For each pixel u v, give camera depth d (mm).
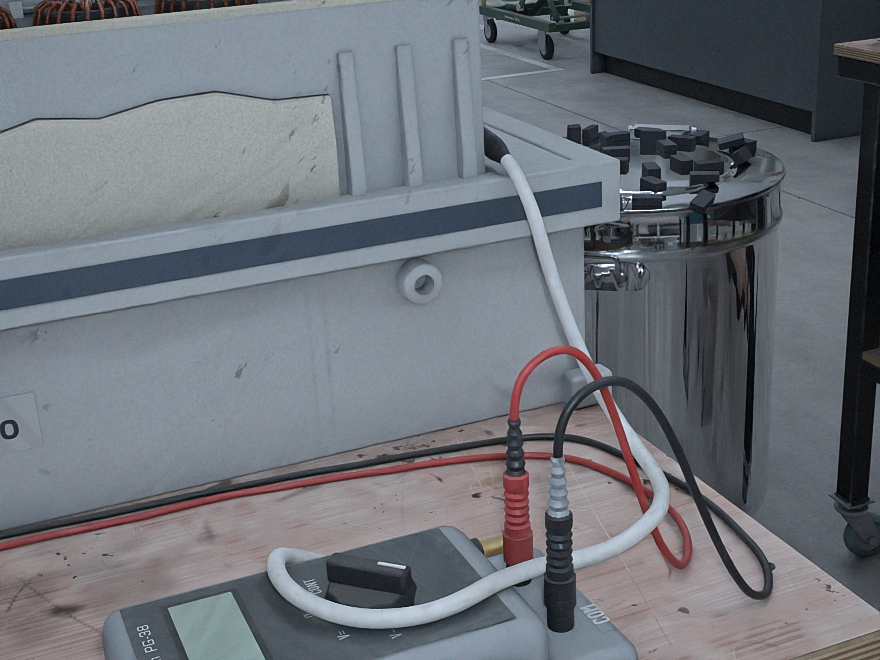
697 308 1780
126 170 595
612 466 661
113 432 635
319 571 501
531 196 648
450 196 650
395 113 644
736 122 4926
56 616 558
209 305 634
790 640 515
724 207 1745
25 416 615
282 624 469
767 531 594
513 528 516
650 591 553
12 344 602
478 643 457
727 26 4957
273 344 654
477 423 716
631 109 5238
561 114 5216
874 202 1818
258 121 613
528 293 703
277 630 466
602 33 5870
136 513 640
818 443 2418
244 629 466
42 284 584
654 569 569
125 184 597
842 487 1998
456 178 663
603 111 5229
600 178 681
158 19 586
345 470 671
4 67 566
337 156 640
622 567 571
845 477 1987
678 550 582
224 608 480
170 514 637
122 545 611
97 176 591
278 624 469
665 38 5383
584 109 5283
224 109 605
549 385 727
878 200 1820
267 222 617
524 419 718
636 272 1748
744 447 1911
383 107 641
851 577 1995
